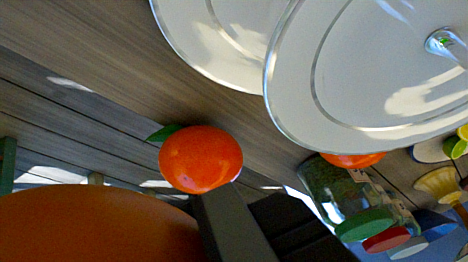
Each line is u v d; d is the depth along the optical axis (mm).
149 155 1680
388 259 1055
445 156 597
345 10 157
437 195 658
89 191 57
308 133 219
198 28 265
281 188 2294
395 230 518
